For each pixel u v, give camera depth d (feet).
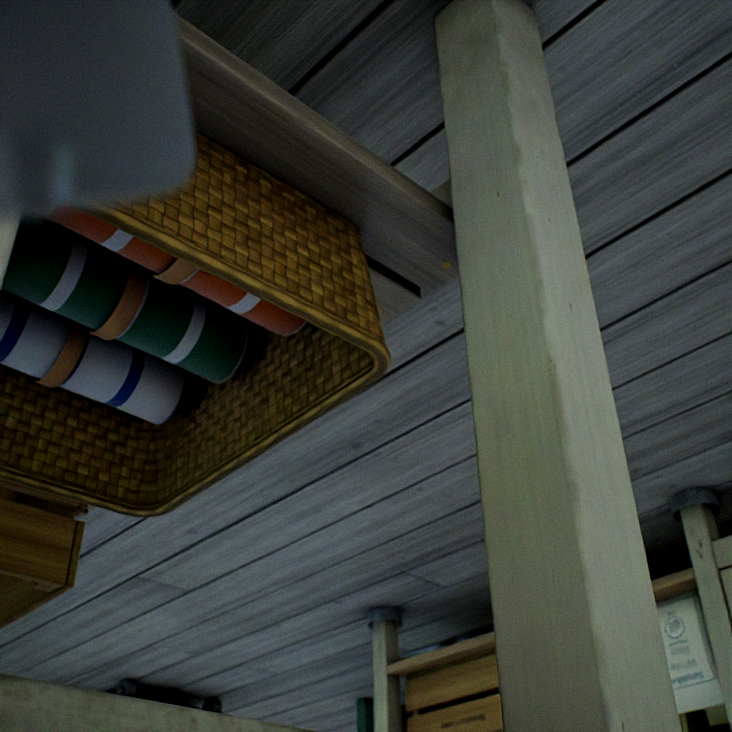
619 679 1.514
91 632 7.565
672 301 4.009
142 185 0.211
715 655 5.094
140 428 2.928
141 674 8.620
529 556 1.698
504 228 2.129
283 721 10.314
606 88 3.034
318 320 1.999
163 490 2.826
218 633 7.664
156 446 2.909
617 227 3.601
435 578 6.725
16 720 0.845
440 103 3.069
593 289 3.924
